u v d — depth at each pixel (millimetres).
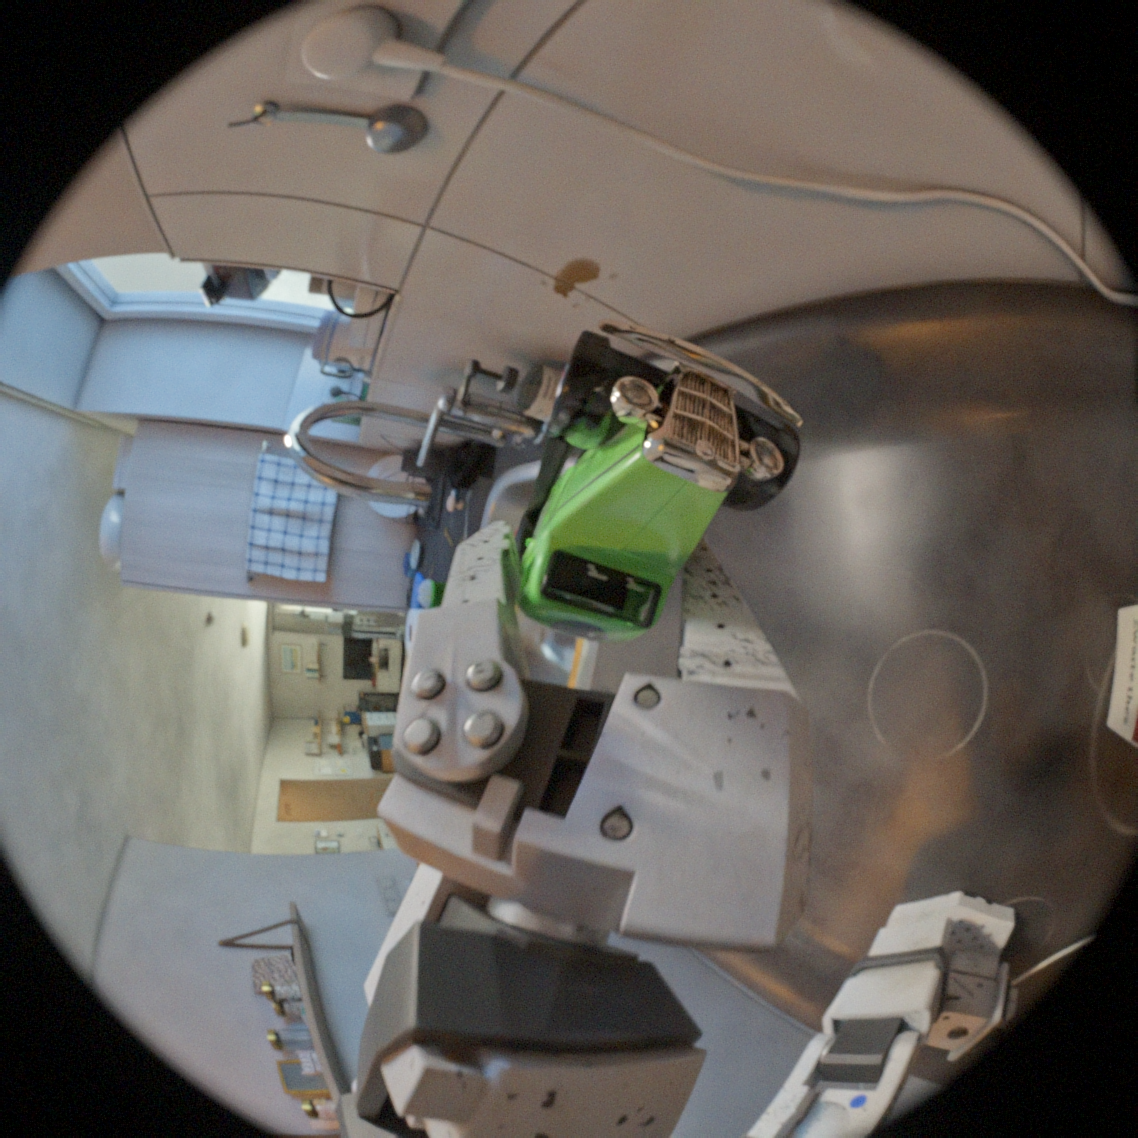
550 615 93
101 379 447
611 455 68
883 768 161
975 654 127
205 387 725
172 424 732
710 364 57
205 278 215
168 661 1449
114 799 593
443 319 348
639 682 58
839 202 110
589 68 65
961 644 135
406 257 235
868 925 127
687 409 55
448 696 56
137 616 1091
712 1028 605
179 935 386
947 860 104
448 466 802
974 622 130
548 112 98
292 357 877
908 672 161
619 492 66
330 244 200
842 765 185
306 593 1123
